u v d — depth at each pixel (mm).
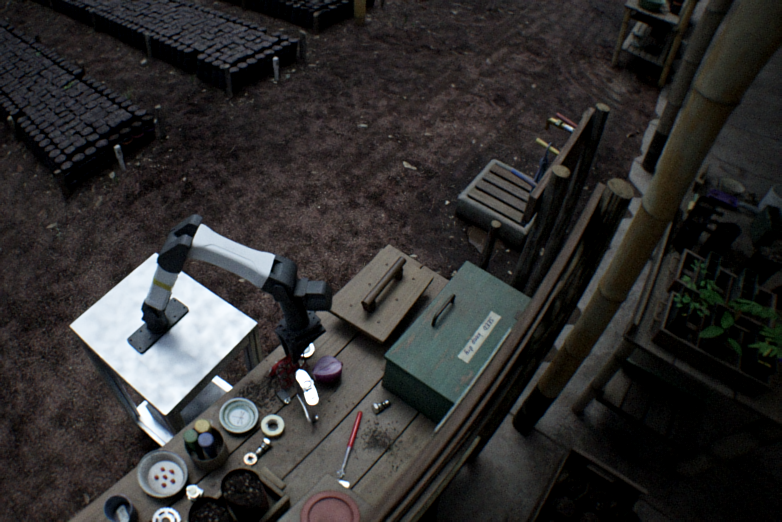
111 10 4834
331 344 1397
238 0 5117
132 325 1452
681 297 1440
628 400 1724
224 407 1239
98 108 3440
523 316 762
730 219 1877
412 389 1195
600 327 1372
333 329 1433
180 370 1344
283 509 1037
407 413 1231
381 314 1381
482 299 1301
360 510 809
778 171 3053
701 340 1382
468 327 1240
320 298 1171
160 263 1165
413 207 2901
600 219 950
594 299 1359
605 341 2164
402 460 1136
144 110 3381
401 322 1440
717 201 1947
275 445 1181
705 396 1628
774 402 1292
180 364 1358
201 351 1389
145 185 3103
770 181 2973
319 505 757
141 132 3312
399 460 1137
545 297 787
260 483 958
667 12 3819
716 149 3266
